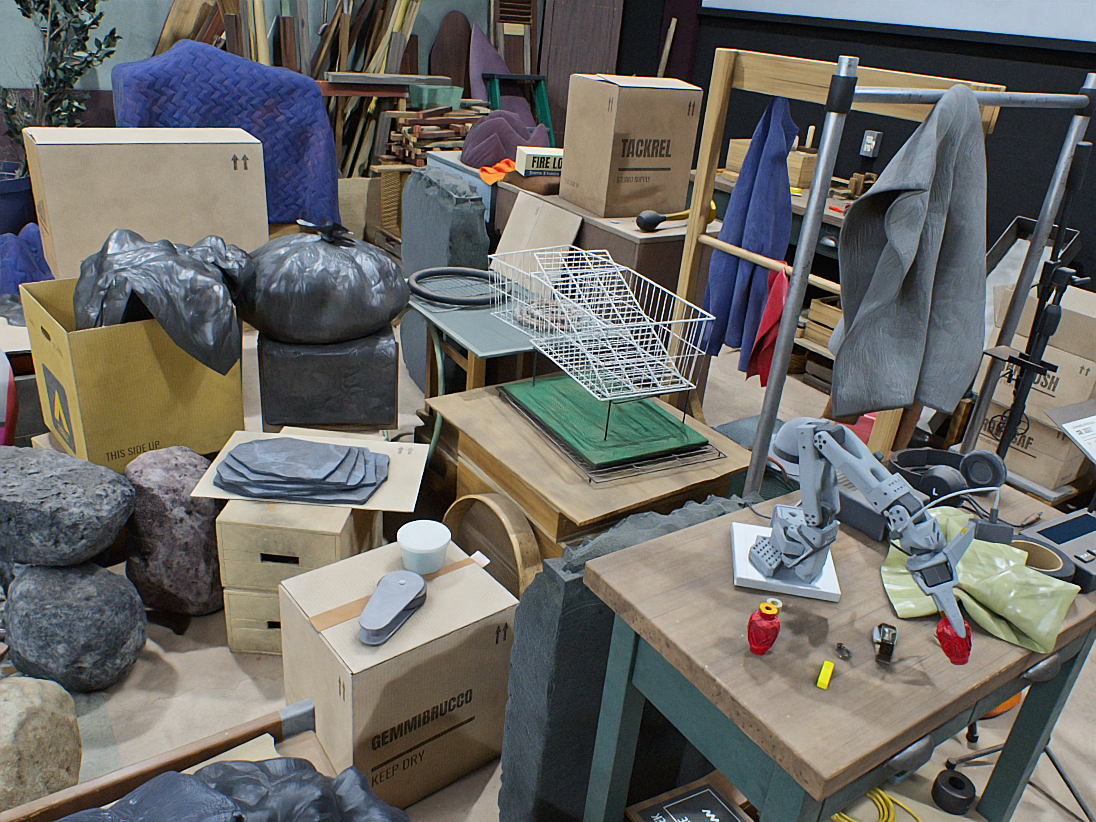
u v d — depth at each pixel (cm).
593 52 563.0
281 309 249.6
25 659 198.6
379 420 269.9
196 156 304.6
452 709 182.6
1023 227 367.3
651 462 228.4
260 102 381.5
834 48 434.4
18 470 199.8
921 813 170.0
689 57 510.9
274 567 212.4
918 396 189.2
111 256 229.3
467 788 192.2
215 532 226.4
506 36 545.0
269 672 218.7
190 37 436.4
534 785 156.8
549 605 143.0
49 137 286.6
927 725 107.3
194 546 222.6
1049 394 302.9
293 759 103.3
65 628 193.9
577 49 563.4
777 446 261.6
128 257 228.6
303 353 256.0
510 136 352.4
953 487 147.5
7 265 337.3
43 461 203.8
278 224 410.3
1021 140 367.7
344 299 250.3
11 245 339.8
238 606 217.0
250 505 213.7
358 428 274.9
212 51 367.4
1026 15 354.4
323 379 261.0
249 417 342.2
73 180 286.4
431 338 293.9
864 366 185.0
